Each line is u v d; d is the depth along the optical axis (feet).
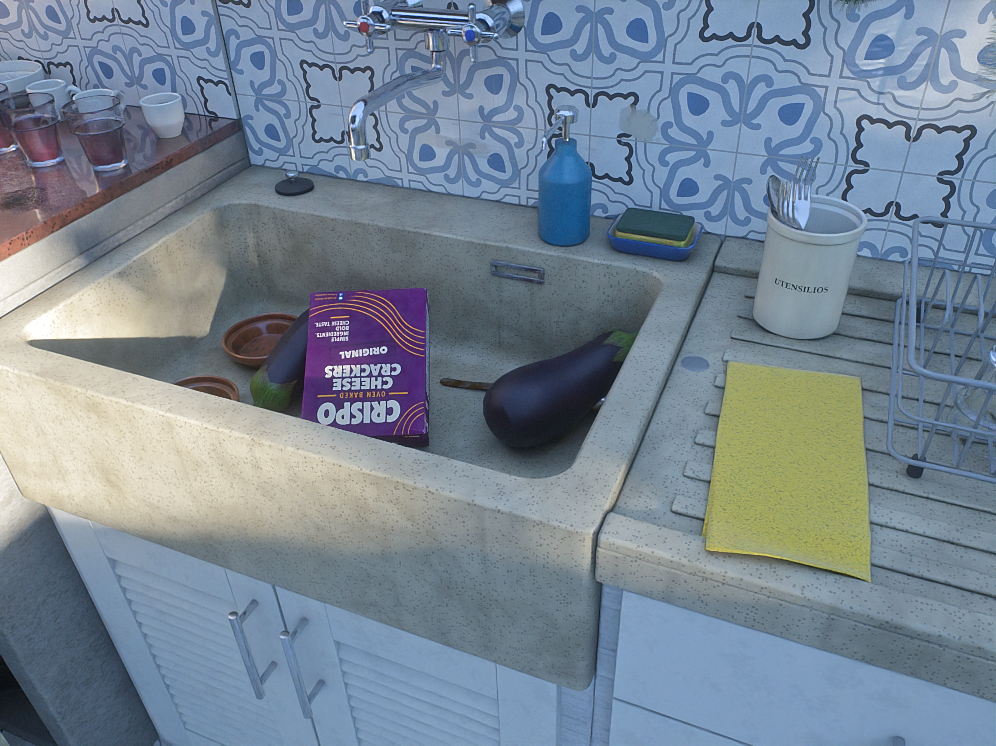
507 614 2.705
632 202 3.860
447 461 2.599
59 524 3.703
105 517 3.440
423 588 2.812
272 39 4.133
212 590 3.480
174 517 3.212
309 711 3.461
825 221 3.152
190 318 4.196
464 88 3.872
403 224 3.967
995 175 3.201
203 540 3.223
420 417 3.487
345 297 3.710
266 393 3.739
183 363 4.178
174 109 4.179
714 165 3.611
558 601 2.561
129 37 4.445
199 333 4.278
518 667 2.854
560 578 2.495
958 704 2.176
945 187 3.295
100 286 3.630
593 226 3.889
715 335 3.204
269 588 3.278
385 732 3.625
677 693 2.622
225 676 3.968
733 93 3.412
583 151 3.814
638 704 2.738
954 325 3.028
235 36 4.209
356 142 3.161
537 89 3.735
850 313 3.285
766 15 3.203
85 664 4.261
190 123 4.442
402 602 2.912
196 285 4.189
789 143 3.435
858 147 3.339
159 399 2.904
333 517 2.787
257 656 3.661
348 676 3.469
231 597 3.448
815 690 2.363
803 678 2.354
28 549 3.775
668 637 2.487
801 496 2.460
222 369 4.175
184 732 4.549
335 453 2.645
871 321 3.251
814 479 2.517
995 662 2.025
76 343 3.571
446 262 3.957
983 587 2.184
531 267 3.770
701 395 2.904
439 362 4.167
